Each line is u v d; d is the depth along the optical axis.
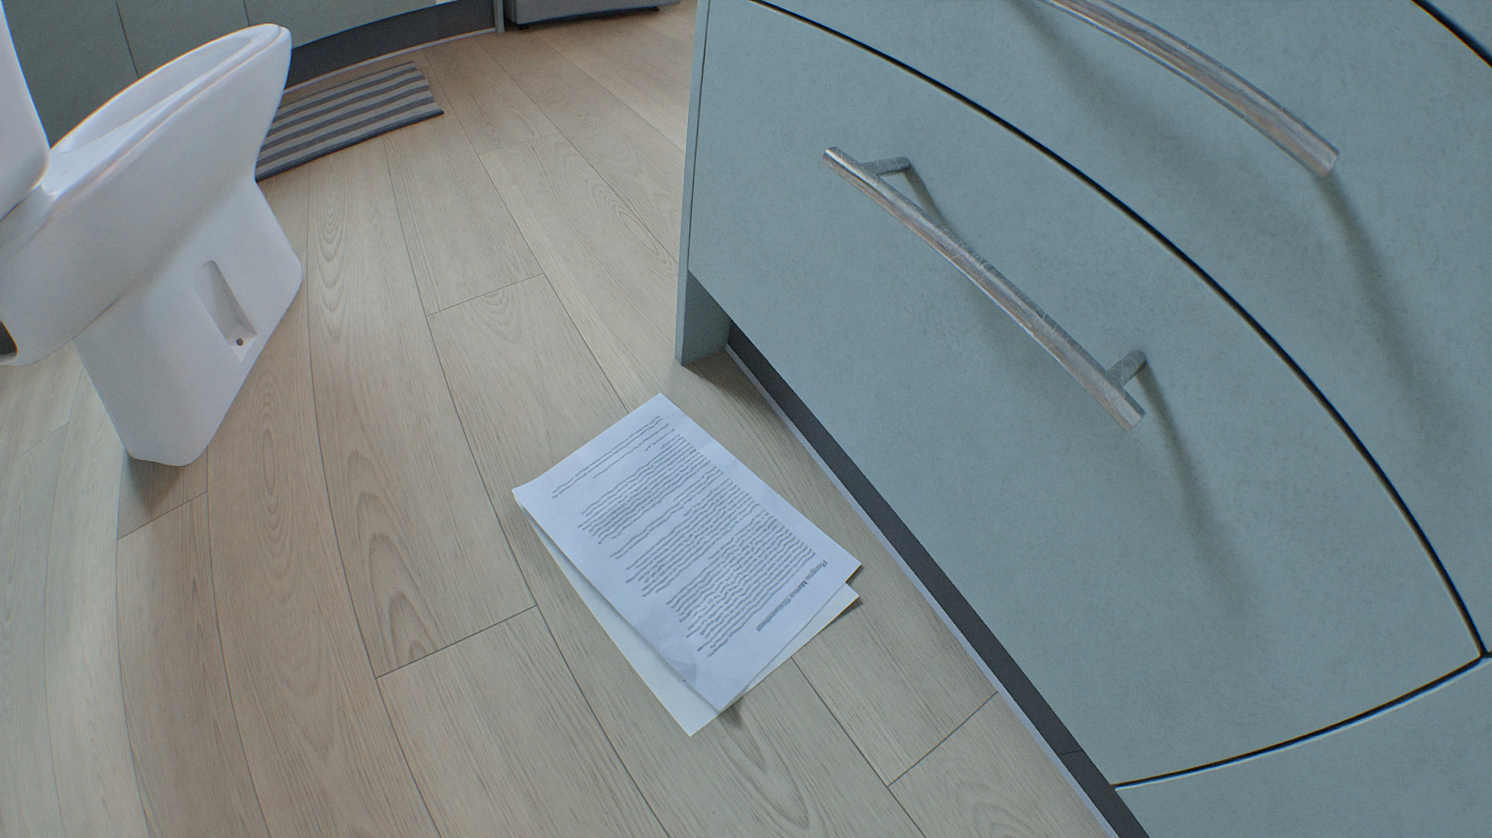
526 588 0.504
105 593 0.373
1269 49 0.111
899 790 0.426
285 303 0.674
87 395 0.520
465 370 0.651
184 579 0.421
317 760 0.360
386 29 1.309
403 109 1.097
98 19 0.574
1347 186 0.108
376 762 0.376
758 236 0.440
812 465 0.629
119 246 0.307
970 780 0.433
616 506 0.568
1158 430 0.217
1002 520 0.329
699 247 0.532
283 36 0.464
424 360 0.652
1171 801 0.251
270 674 0.395
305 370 0.618
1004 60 0.208
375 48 1.333
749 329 0.513
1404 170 0.086
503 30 1.510
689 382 0.680
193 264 0.464
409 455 0.570
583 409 0.638
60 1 0.432
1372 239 0.106
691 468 0.607
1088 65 0.176
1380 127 0.087
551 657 0.468
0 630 0.268
